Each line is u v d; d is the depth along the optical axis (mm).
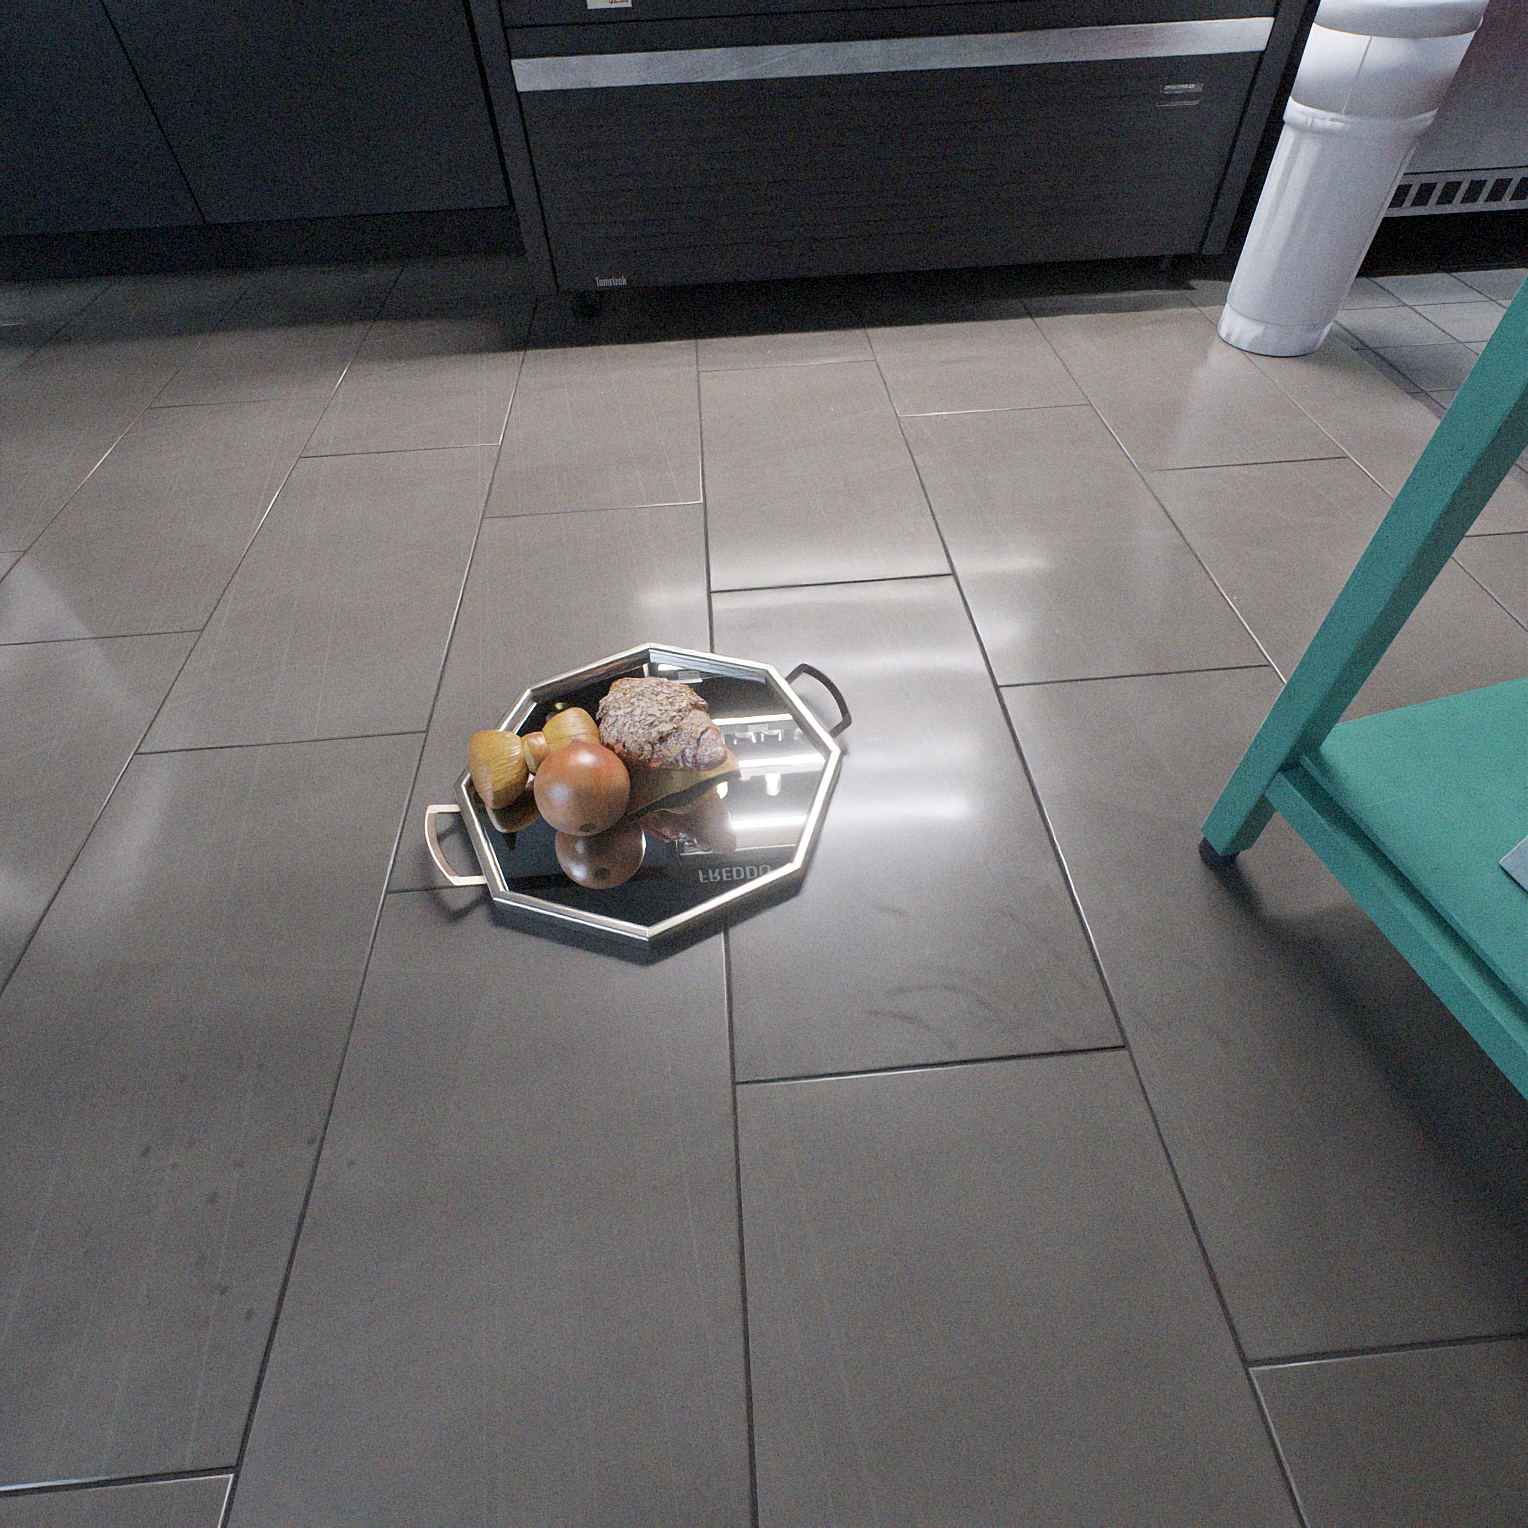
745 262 1492
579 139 1340
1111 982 683
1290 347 1382
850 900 739
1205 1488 480
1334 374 1350
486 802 784
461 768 853
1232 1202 576
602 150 1352
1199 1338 526
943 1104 623
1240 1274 548
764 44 1265
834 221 1455
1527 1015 515
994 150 1396
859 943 712
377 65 1516
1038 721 873
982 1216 574
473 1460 498
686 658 928
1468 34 1091
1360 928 708
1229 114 1385
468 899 751
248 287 1735
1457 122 1401
